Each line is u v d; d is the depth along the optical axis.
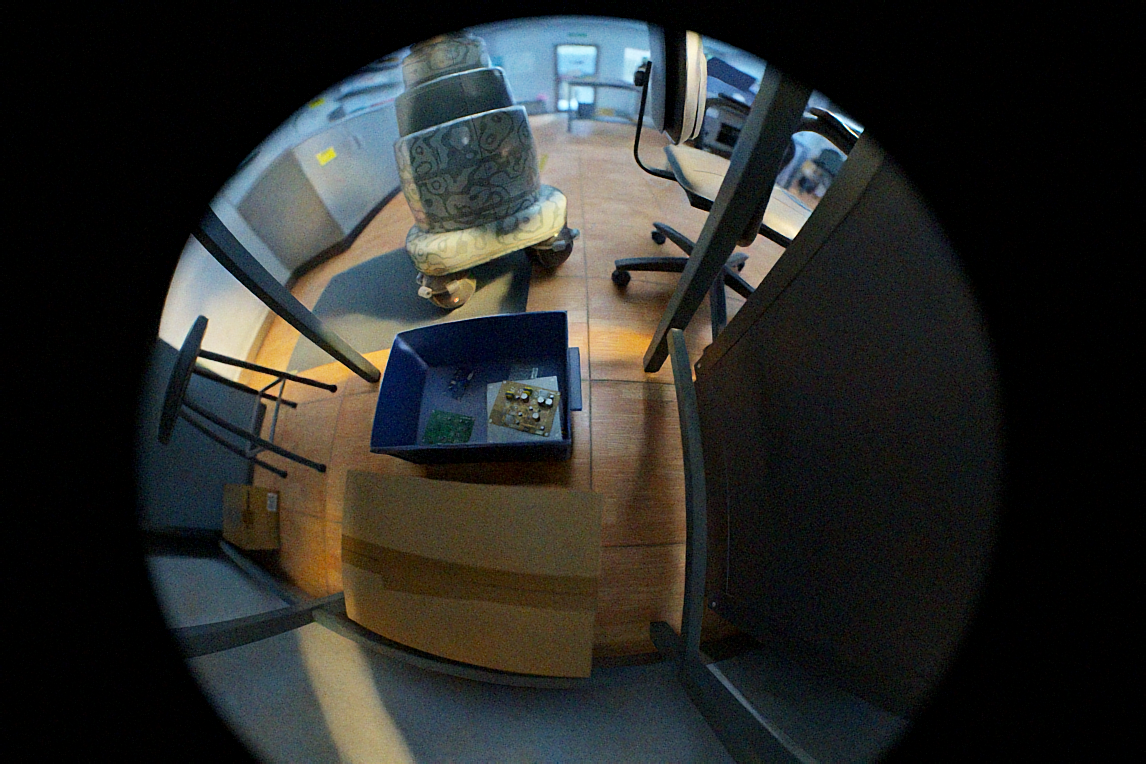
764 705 0.208
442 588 0.287
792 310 0.227
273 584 0.309
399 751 0.131
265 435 0.579
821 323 0.183
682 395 0.404
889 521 0.108
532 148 0.291
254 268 0.120
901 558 0.083
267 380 0.638
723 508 0.437
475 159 0.250
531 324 0.491
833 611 0.151
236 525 0.329
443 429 0.574
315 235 0.589
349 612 0.271
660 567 0.521
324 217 0.518
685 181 0.245
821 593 0.179
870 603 0.105
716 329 0.538
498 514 0.311
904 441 0.095
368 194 0.684
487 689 0.339
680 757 0.161
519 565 0.298
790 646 0.197
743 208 0.166
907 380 0.084
